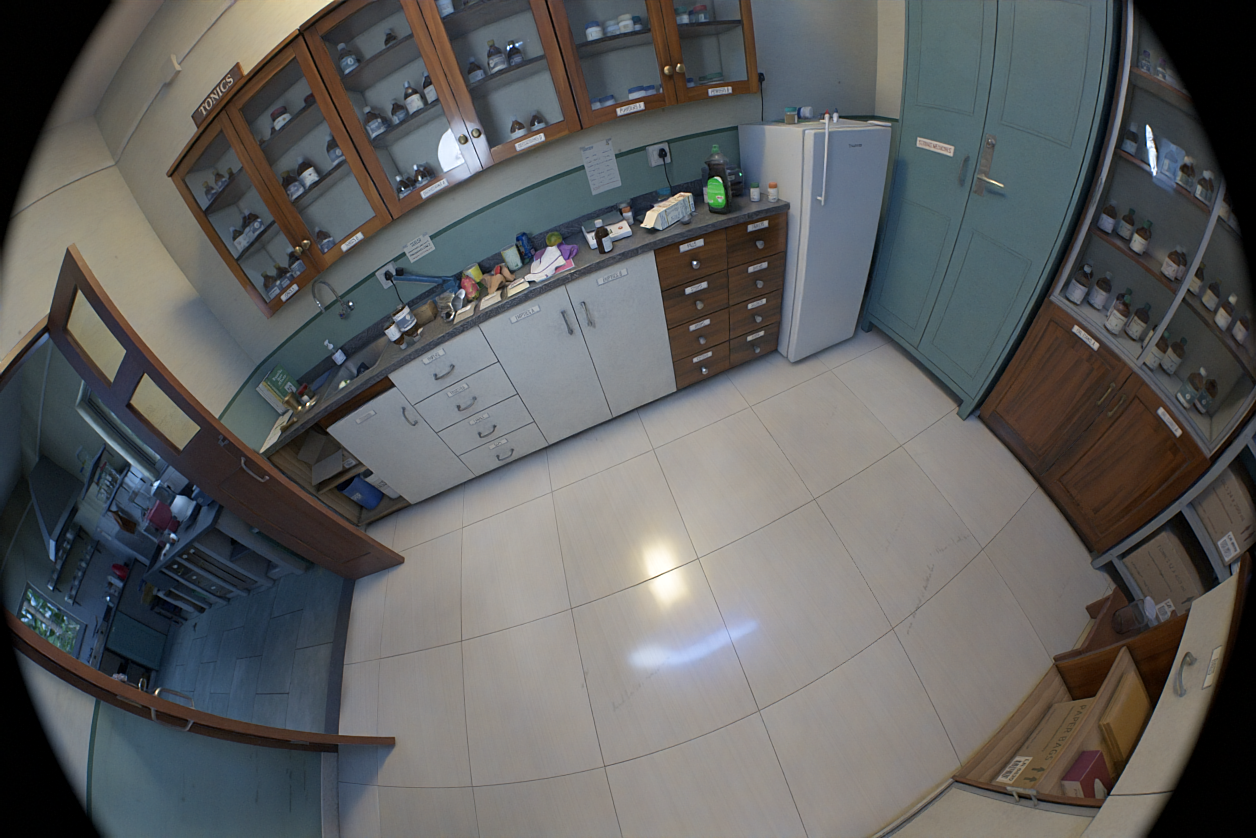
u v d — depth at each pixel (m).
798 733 0.791
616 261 1.194
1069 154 0.347
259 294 0.898
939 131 0.796
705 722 0.899
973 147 0.692
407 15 0.547
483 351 1.297
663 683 1.018
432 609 1.399
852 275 1.428
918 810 0.447
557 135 0.982
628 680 1.052
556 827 0.749
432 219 1.247
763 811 0.666
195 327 0.868
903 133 0.963
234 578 1.536
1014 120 0.479
